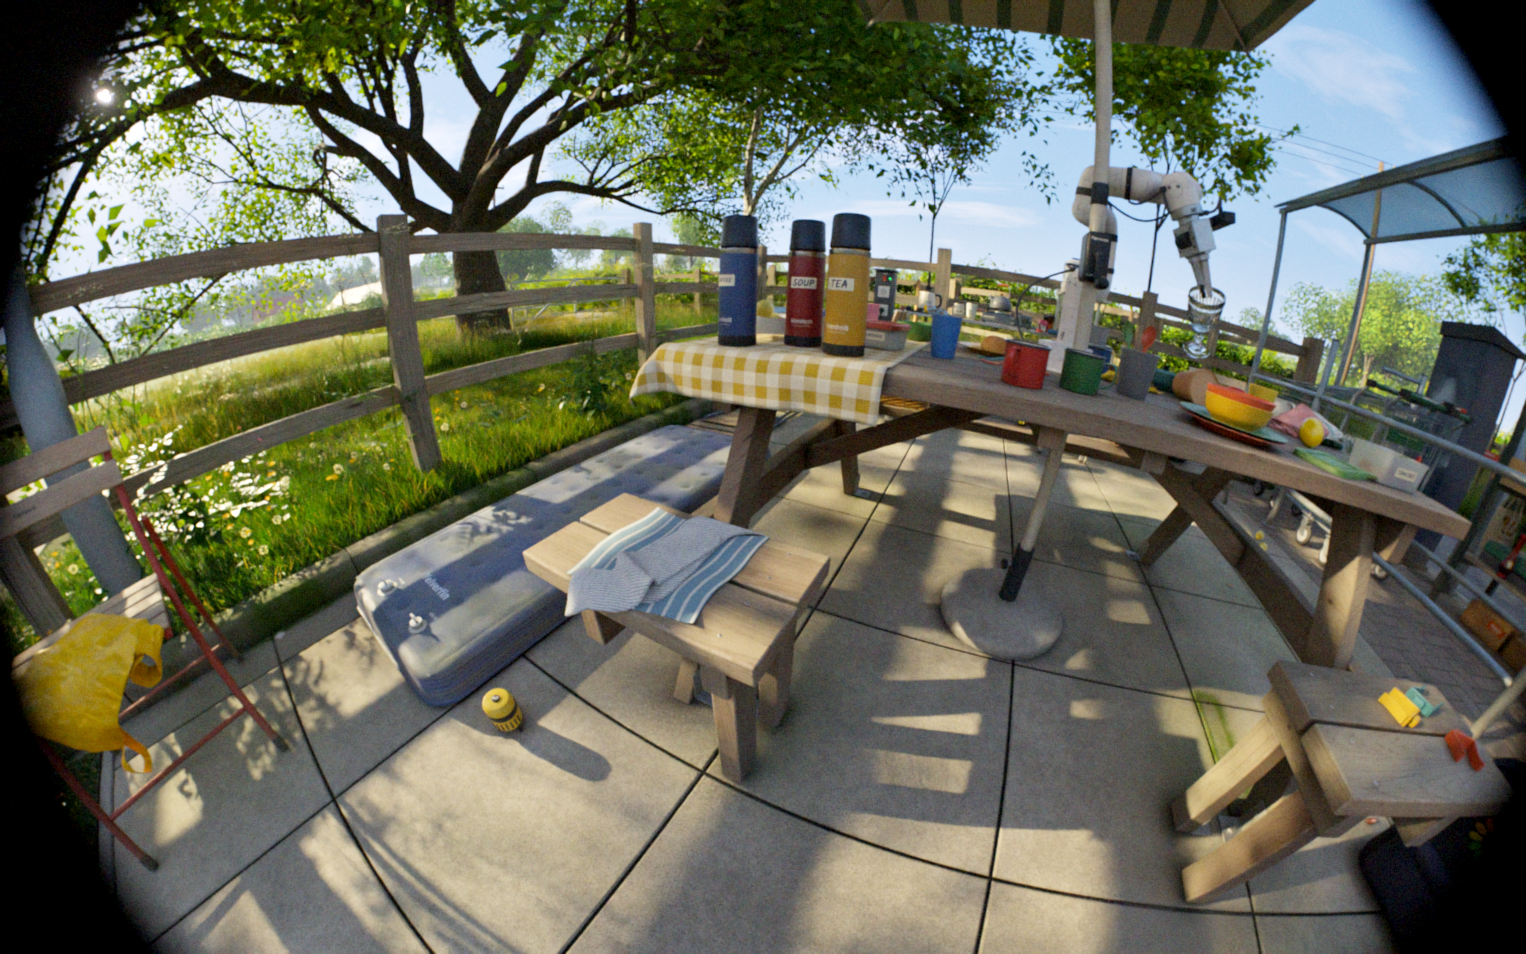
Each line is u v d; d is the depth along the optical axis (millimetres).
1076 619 1151
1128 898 411
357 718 645
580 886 481
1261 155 1999
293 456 1658
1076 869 490
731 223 788
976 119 3899
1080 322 824
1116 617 1140
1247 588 1198
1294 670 376
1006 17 986
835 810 668
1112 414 574
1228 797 423
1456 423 806
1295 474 424
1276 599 647
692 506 1628
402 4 1079
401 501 1391
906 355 915
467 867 453
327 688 683
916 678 985
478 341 5098
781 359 773
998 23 1030
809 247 831
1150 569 1373
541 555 666
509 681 870
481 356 4514
